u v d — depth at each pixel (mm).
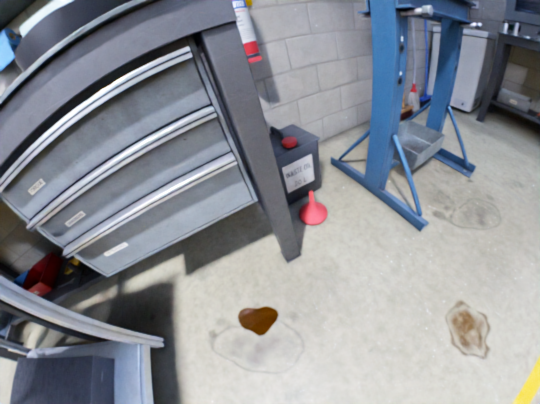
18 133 150
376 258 674
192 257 916
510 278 377
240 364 512
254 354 530
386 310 523
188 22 199
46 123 189
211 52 245
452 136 1071
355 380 395
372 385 367
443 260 561
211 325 639
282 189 498
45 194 242
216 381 475
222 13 208
